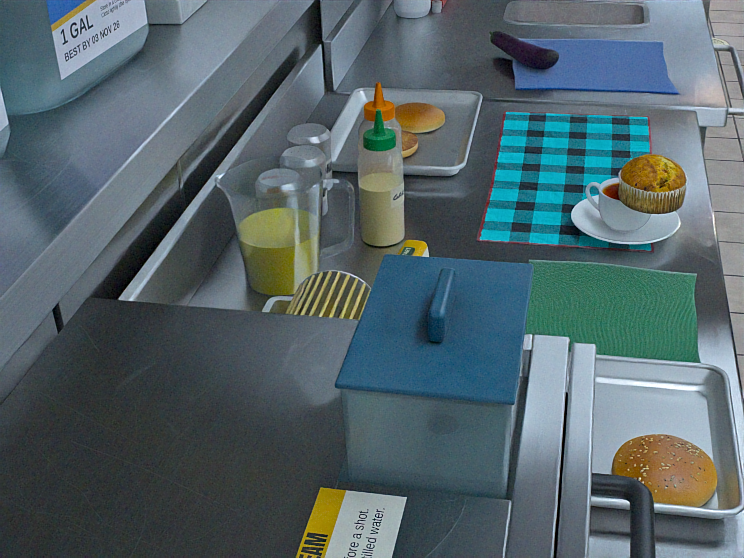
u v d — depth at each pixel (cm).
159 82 64.9
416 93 190.2
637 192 136.4
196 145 143.9
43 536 68.2
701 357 120.4
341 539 67.0
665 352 121.3
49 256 47.3
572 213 147.4
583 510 68.9
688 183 159.0
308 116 186.3
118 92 63.7
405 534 67.3
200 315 90.6
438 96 189.5
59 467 74.1
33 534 68.4
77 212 50.0
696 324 126.0
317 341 86.5
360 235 148.7
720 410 110.2
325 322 89.0
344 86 202.7
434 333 70.9
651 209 136.9
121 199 54.3
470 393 66.5
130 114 60.5
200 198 138.4
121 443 76.2
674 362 115.6
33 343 103.7
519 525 67.5
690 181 159.6
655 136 174.5
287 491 71.2
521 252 142.8
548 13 245.4
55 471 73.8
